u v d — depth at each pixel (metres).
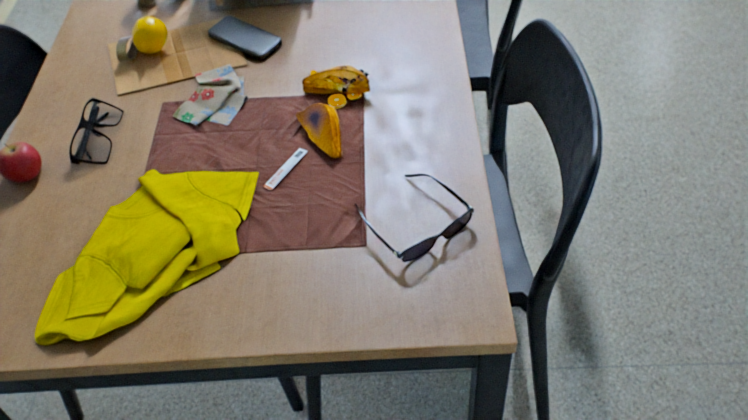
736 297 1.824
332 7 1.487
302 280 1.016
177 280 1.023
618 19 2.657
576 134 1.203
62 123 1.277
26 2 2.943
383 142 1.203
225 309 0.990
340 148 1.178
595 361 1.722
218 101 1.279
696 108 2.307
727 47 2.507
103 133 1.254
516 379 1.700
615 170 2.142
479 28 1.890
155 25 1.356
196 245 1.035
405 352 0.941
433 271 1.015
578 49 2.550
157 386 1.739
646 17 2.654
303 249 1.053
